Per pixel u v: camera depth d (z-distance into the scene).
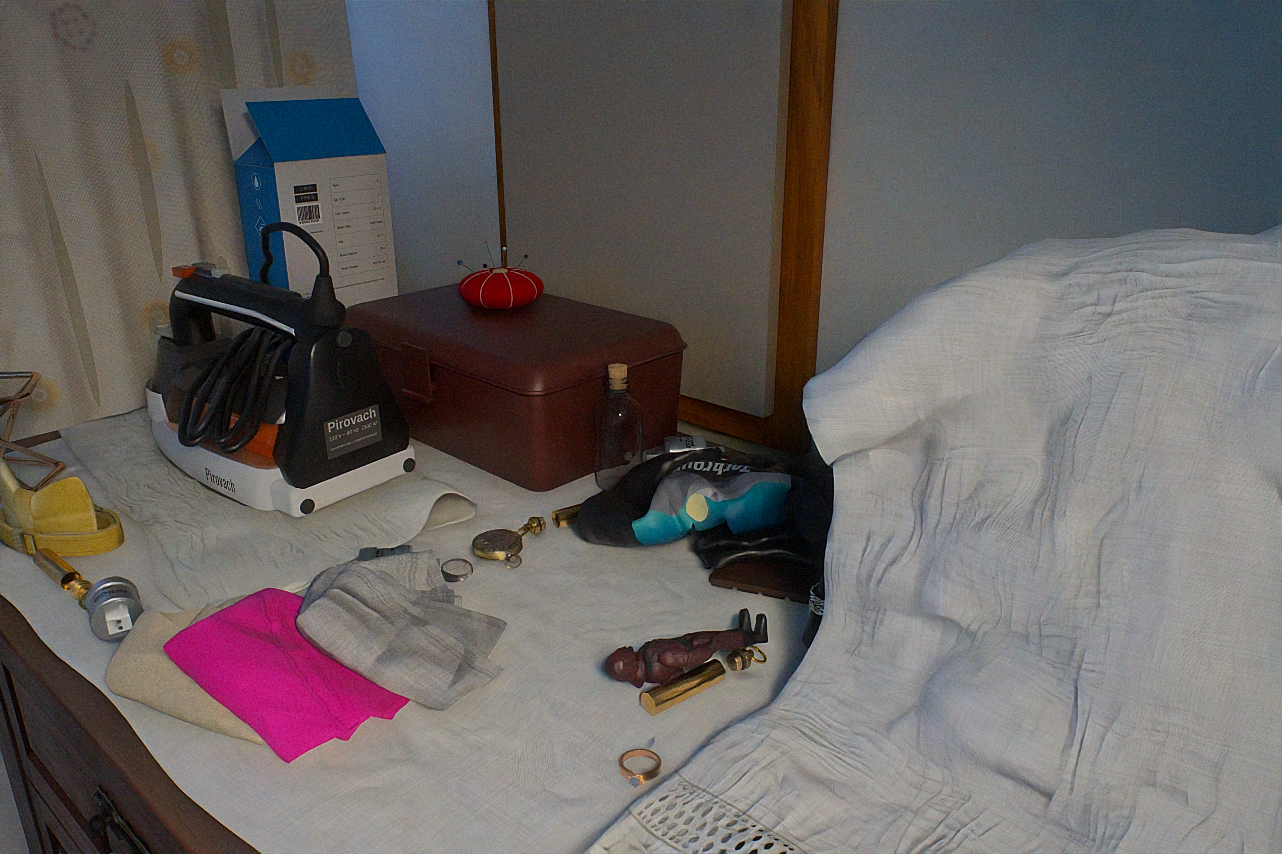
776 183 0.852
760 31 0.820
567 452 0.784
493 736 0.504
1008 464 0.431
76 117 0.955
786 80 0.828
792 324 0.896
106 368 1.021
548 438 0.764
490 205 1.170
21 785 0.809
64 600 0.629
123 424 0.922
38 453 0.811
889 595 0.474
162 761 0.486
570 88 0.984
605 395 0.798
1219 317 0.379
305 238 0.698
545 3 0.976
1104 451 0.391
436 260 1.272
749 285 0.897
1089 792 0.397
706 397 0.968
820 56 0.807
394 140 1.266
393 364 0.872
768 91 0.830
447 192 1.219
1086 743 0.399
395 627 0.549
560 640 0.586
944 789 0.445
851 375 0.441
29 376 0.810
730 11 0.834
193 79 1.029
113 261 1.003
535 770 0.480
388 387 0.760
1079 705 0.405
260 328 0.824
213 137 1.056
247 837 0.438
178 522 0.725
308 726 0.483
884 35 0.784
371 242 1.018
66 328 0.987
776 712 0.503
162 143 1.013
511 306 0.895
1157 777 0.386
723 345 0.936
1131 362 0.387
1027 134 0.730
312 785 0.469
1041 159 0.727
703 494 0.648
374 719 0.517
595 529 0.680
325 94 1.029
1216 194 0.657
